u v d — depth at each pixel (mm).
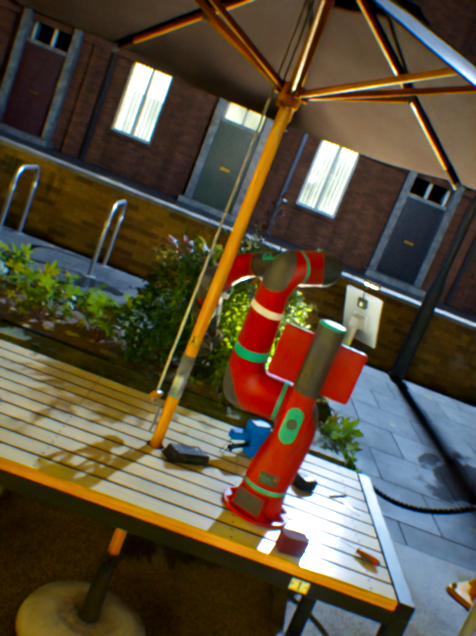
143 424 2455
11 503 3080
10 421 2113
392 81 1857
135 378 3124
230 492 2189
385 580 2064
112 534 3144
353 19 2264
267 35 2537
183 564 3133
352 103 2782
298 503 2327
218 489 2206
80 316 3721
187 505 2036
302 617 2874
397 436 6198
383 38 2242
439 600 3709
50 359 2699
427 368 8622
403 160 2937
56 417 2252
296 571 1960
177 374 2273
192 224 8299
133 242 8351
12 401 2242
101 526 3171
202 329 2237
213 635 2760
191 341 2248
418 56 2208
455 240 8072
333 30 2405
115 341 3551
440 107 2389
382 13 2137
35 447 2022
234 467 2402
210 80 2992
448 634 3427
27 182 8225
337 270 2102
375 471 5164
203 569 3155
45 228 8331
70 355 3089
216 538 1943
